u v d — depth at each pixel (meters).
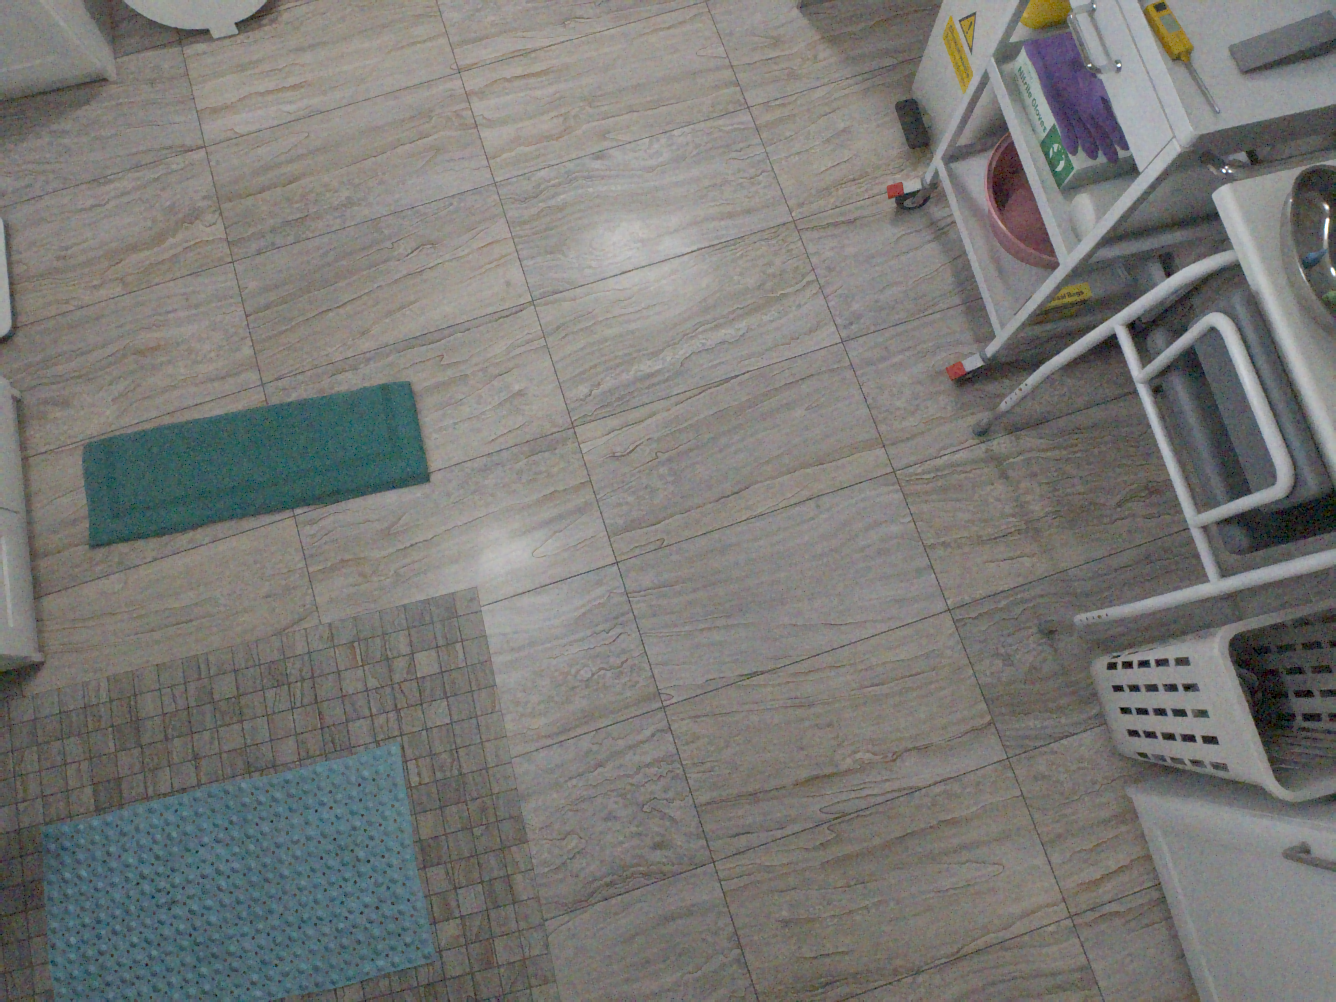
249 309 1.985
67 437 1.924
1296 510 1.251
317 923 1.705
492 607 1.837
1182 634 1.814
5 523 1.769
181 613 1.840
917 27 2.128
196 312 1.985
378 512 1.883
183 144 2.077
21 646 1.731
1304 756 1.442
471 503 1.885
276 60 2.124
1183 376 1.282
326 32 2.139
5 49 1.945
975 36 1.725
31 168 2.067
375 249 2.014
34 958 1.699
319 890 1.717
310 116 2.090
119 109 2.099
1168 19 1.163
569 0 2.153
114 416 1.934
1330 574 1.559
